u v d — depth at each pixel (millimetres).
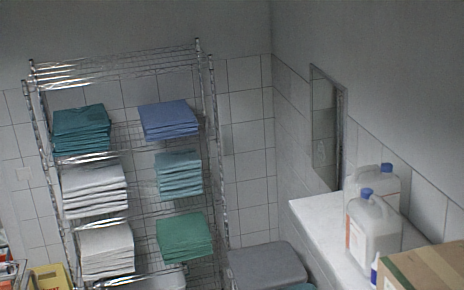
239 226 3548
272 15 2977
